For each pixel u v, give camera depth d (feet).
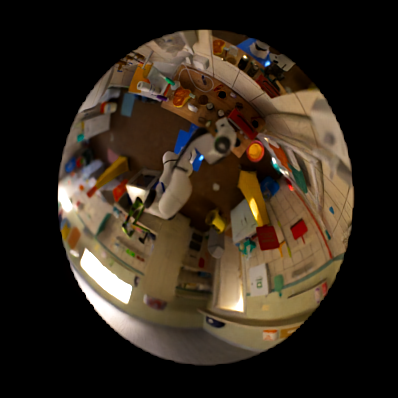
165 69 0.986
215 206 7.244
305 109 0.332
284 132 1.224
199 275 6.196
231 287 6.098
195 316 4.000
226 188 6.137
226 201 6.812
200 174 5.751
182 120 3.890
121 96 2.319
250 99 1.230
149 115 3.610
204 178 5.892
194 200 7.126
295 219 3.100
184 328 2.892
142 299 3.151
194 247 7.999
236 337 1.579
